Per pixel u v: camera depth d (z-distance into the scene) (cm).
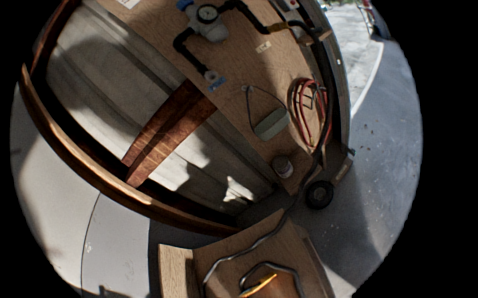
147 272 28.9
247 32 34.5
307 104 53.3
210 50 36.5
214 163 87.2
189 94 62.0
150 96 59.0
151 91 57.5
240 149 89.7
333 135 101.9
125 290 14.3
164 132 54.3
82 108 49.5
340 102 57.5
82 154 42.3
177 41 27.6
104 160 67.3
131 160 73.7
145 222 50.0
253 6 28.7
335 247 45.1
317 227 69.7
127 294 13.1
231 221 130.3
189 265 35.7
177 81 58.0
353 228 42.9
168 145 53.2
